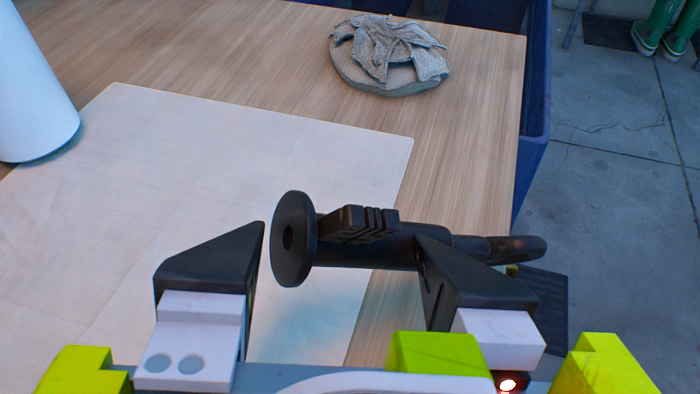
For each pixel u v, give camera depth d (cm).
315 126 35.3
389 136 34.5
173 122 35.7
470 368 10.8
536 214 146.6
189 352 11.2
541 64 81.8
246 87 39.0
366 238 16.7
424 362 10.7
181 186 31.0
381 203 30.0
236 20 47.2
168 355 11.1
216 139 34.3
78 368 11.6
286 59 42.0
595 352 12.6
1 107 28.5
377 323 24.4
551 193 152.8
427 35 40.7
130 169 32.2
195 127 35.3
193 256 13.9
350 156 33.0
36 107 30.0
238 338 11.9
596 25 231.5
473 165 32.5
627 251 136.7
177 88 39.0
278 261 17.7
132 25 46.7
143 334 23.8
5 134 29.7
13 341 23.5
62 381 11.2
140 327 24.1
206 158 32.9
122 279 26.1
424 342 11.3
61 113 31.9
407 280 26.2
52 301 25.1
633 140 171.3
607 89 193.8
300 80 39.7
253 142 34.1
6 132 29.7
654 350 115.6
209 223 28.9
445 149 33.7
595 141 170.8
